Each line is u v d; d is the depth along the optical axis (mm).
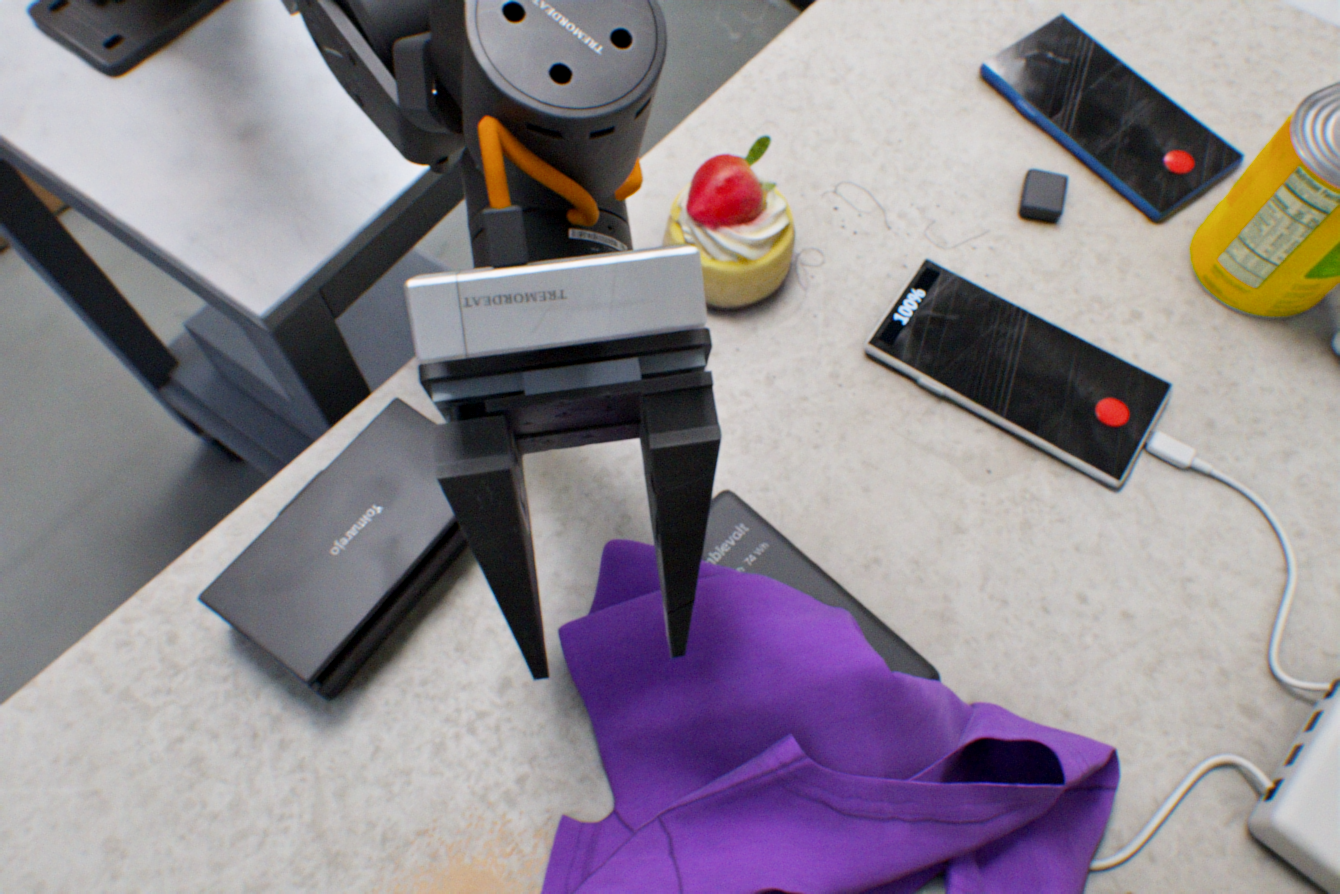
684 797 461
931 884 464
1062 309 602
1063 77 668
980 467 555
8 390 1410
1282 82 681
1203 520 544
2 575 1297
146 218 616
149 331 1120
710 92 1680
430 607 515
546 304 307
